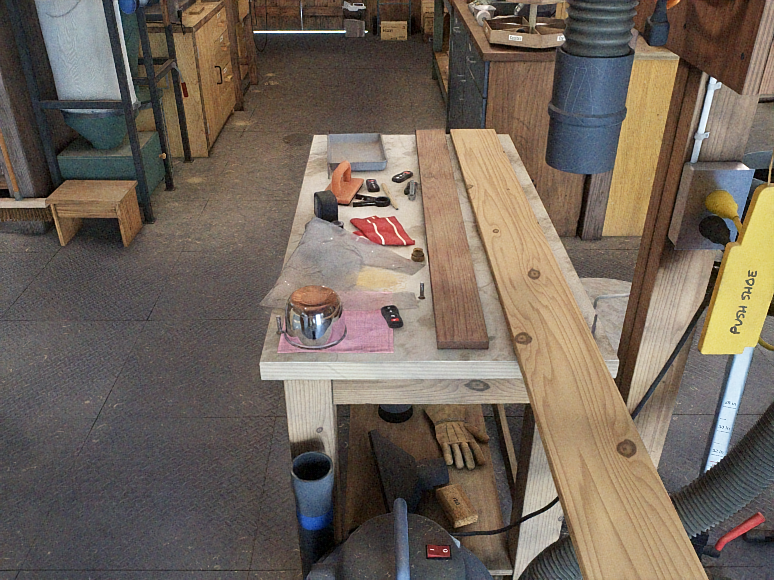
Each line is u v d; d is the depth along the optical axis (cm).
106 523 199.0
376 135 215.0
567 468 96.5
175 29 408.4
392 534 119.0
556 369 115.5
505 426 198.9
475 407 203.2
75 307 296.8
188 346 272.6
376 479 179.3
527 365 116.4
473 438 190.1
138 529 197.2
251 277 318.4
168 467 217.6
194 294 305.8
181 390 249.6
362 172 195.3
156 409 240.9
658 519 88.9
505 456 193.2
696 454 222.2
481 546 161.6
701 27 92.1
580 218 350.7
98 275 320.1
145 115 393.6
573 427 103.5
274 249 341.8
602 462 97.4
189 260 332.3
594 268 325.3
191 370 259.6
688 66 100.3
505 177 187.0
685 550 84.9
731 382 129.3
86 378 255.6
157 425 234.0
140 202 365.7
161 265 328.1
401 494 167.0
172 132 442.1
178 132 442.1
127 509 203.4
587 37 71.1
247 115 526.7
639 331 119.8
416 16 780.3
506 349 123.5
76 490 209.6
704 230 101.9
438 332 124.7
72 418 237.0
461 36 397.5
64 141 378.4
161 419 236.5
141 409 240.9
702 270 112.2
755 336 96.1
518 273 142.8
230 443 226.6
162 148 391.5
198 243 347.3
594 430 103.0
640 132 326.3
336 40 755.0
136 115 358.9
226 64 497.8
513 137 326.0
